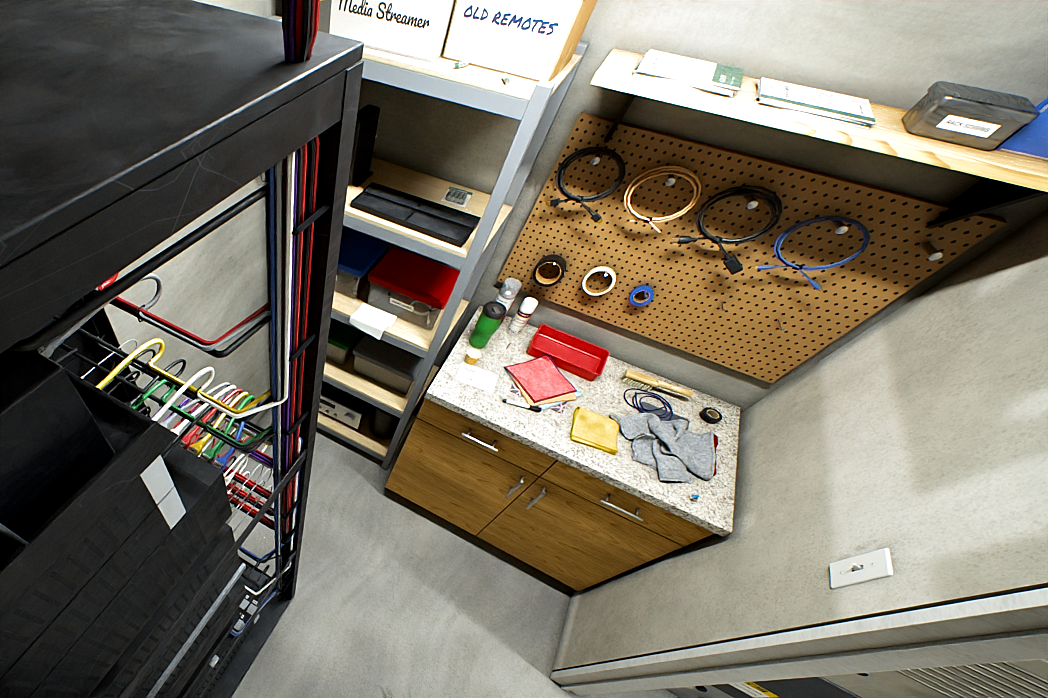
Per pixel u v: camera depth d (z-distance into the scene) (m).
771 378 1.442
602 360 1.652
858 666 0.935
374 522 2.237
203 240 1.390
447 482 1.919
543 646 1.940
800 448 1.251
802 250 1.188
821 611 0.962
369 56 1.086
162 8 0.387
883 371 1.129
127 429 0.520
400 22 1.037
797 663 1.009
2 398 0.352
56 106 0.267
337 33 1.117
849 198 1.079
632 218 1.336
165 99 0.279
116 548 0.529
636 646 1.464
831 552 1.010
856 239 1.121
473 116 1.384
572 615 1.967
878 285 1.159
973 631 0.748
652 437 1.443
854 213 1.092
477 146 1.436
